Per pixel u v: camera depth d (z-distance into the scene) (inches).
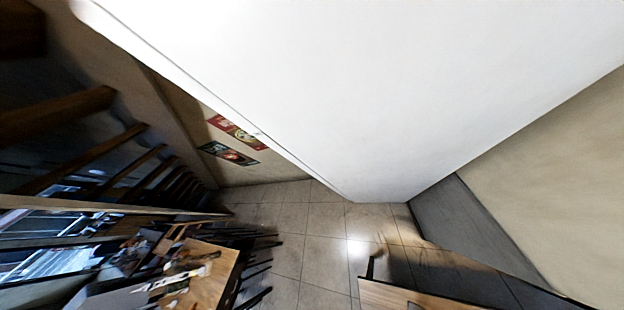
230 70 6.83
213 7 4.76
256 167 71.49
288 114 9.61
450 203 24.14
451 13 4.67
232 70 6.82
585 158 8.42
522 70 6.29
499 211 15.11
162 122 36.44
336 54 5.98
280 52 5.99
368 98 8.08
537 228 11.87
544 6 4.44
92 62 22.17
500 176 14.05
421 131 10.83
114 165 77.96
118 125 40.58
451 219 25.06
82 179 120.26
